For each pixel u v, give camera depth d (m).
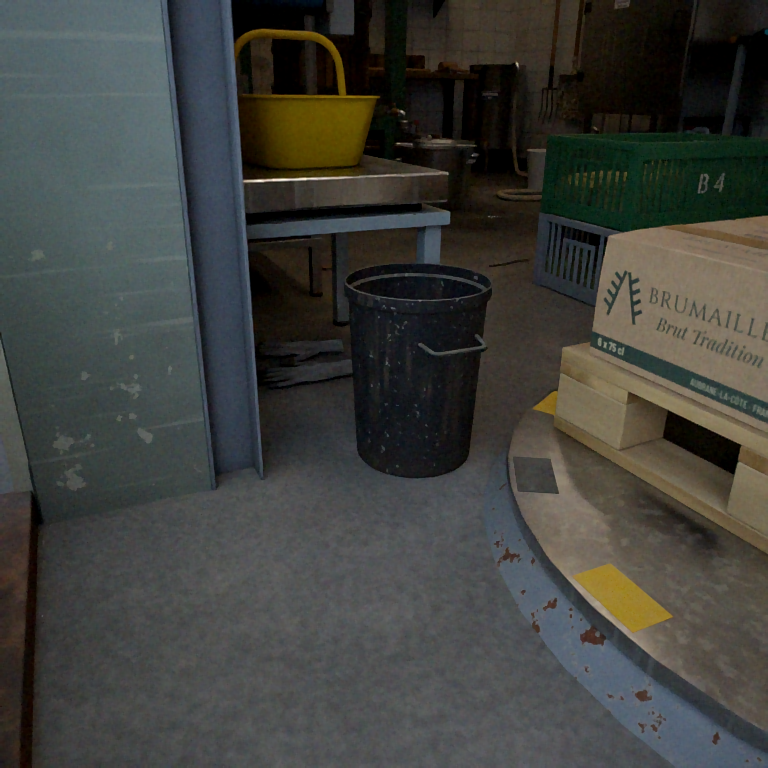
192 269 0.955
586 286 2.077
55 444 0.971
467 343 1.061
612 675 0.725
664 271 0.913
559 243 2.165
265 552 0.952
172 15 0.874
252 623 0.825
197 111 0.928
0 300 0.873
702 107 3.436
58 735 0.677
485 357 1.664
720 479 0.956
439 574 0.912
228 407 1.108
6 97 0.797
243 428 1.134
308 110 1.228
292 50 3.641
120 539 0.976
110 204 0.885
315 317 1.947
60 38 0.797
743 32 3.369
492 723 0.696
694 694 0.650
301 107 1.219
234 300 1.047
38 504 0.993
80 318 0.922
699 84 3.375
